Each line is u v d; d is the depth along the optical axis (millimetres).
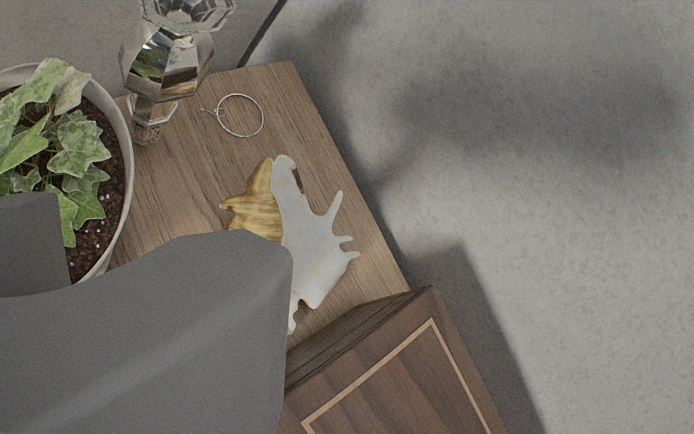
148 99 223
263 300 77
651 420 290
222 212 355
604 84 253
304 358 290
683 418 260
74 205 171
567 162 299
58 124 172
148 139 292
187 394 54
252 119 401
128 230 300
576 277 324
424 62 361
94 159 168
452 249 416
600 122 266
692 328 246
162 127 285
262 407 89
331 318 383
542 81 289
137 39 197
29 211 91
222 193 360
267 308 80
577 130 283
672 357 265
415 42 359
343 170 447
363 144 454
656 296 269
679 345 258
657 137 235
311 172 423
